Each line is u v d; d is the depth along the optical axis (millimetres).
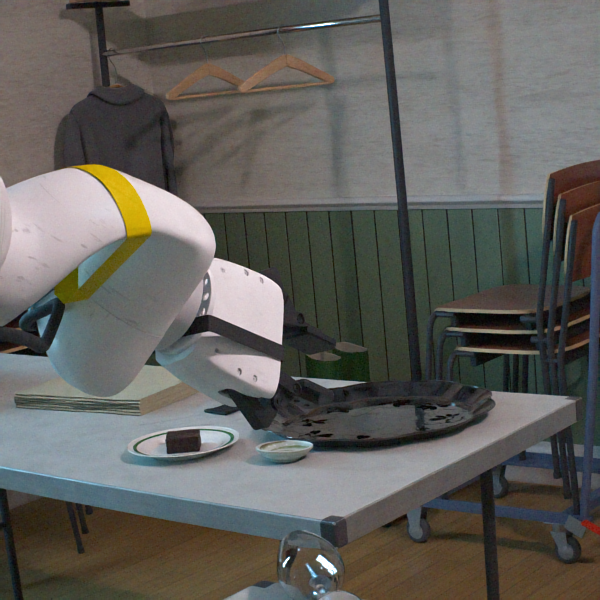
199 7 5137
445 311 4006
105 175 870
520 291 4117
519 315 4046
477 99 4470
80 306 921
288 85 4519
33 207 830
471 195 4524
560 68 4260
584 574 3698
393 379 4878
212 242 934
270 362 1116
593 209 3718
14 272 798
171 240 891
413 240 4720
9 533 3637
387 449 2375
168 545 4309
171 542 4335
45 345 858
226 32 5077
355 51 4734
